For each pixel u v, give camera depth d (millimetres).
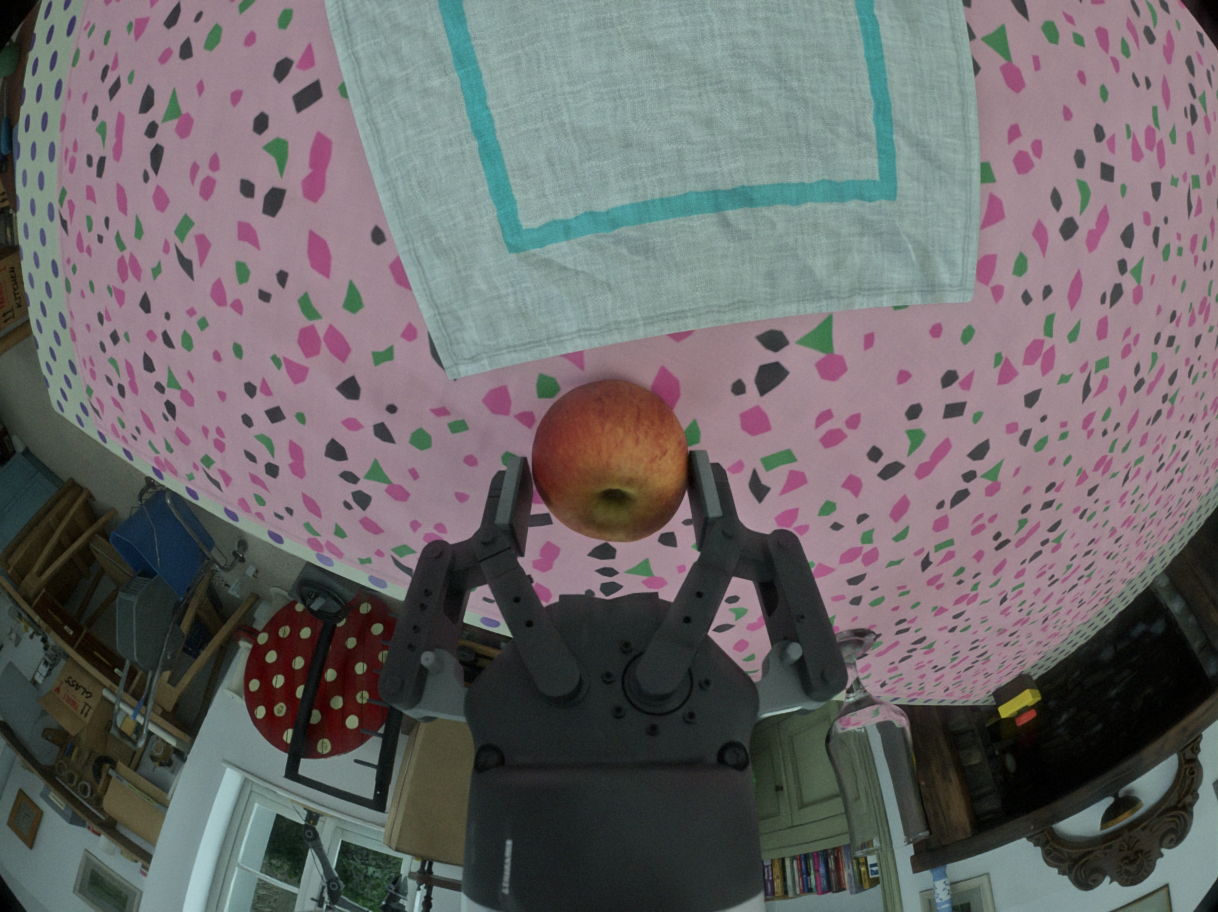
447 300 174
